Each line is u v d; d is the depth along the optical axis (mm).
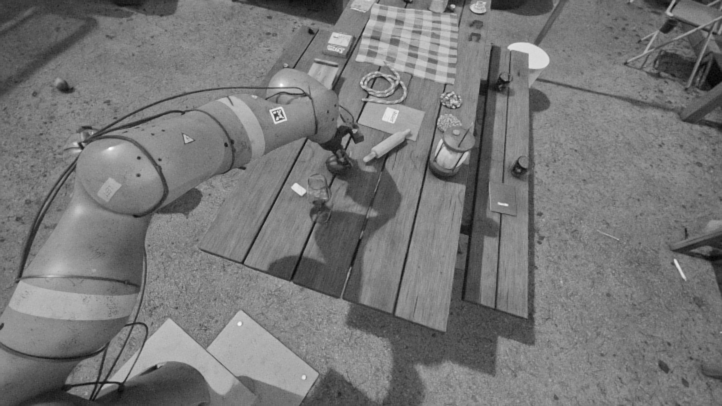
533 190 1931
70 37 2443
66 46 2384
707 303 1617
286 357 1363
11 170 1783
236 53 2461
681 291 1643
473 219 1298
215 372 741
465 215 1808
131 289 431
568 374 1405
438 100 1213
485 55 2641
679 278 1681
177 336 776
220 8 2779
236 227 883
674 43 2916
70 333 370
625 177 2030
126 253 437
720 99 2142
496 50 1941
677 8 2489
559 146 2140
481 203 1340
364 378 1350
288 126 604
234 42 2533
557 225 1810
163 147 407
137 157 384
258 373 1326
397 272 842
